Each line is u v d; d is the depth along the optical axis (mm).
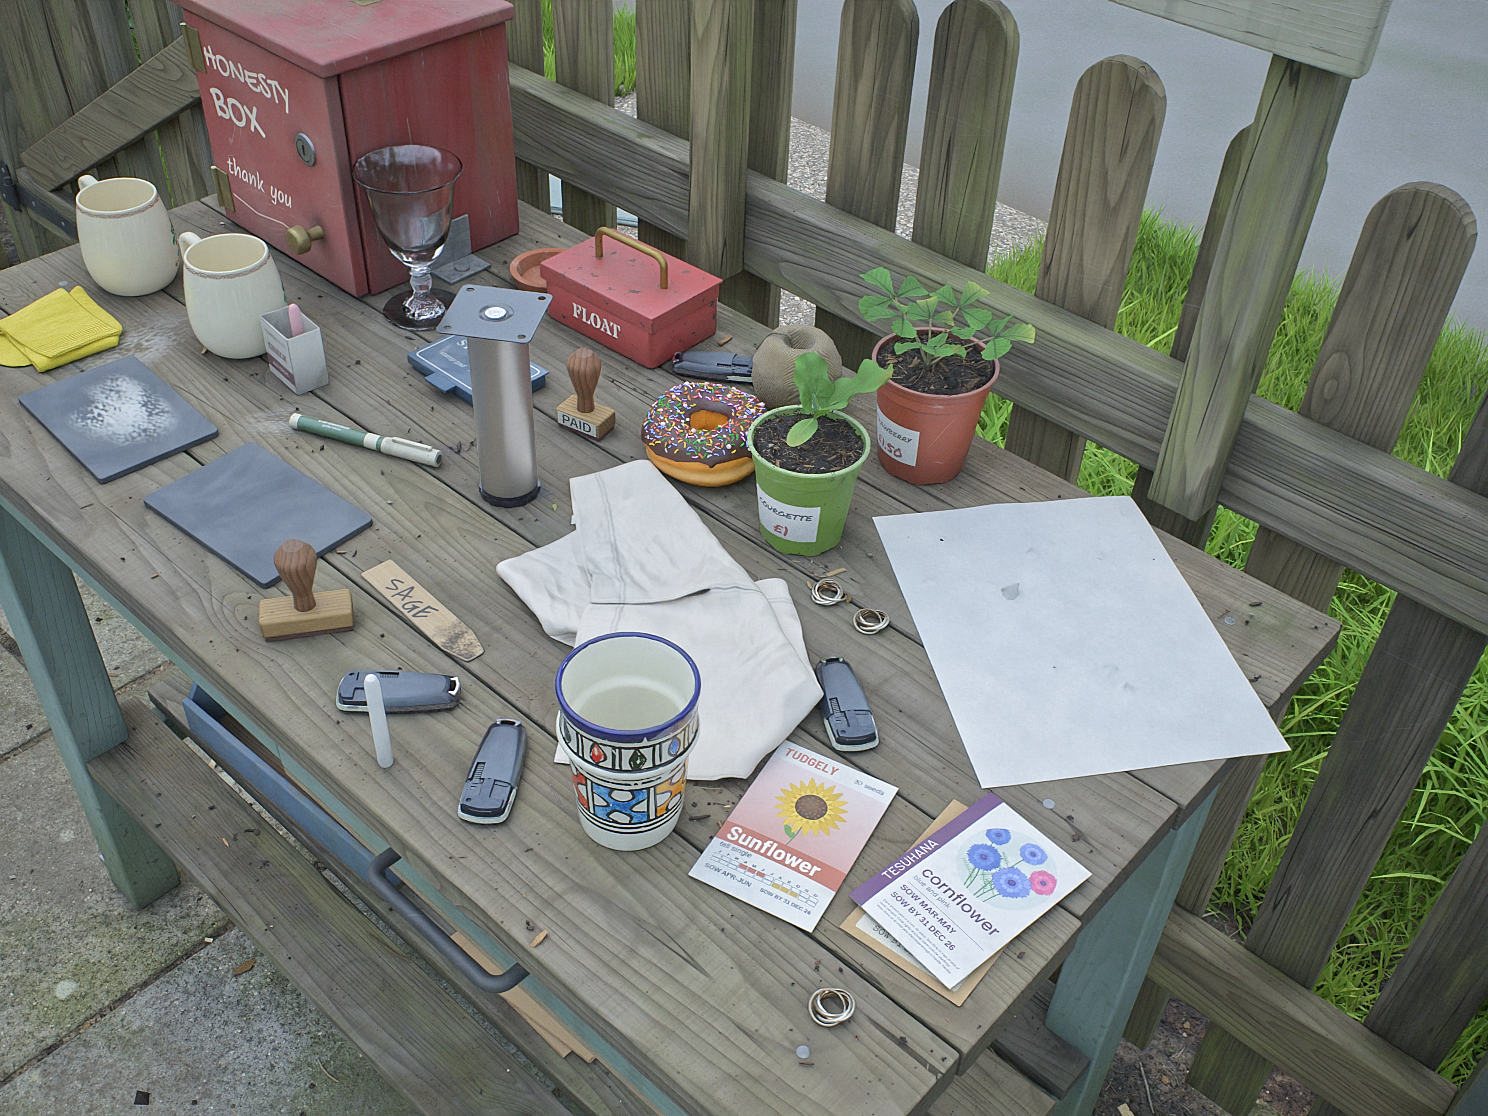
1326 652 1060
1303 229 999
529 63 1548
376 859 962
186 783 1576
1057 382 1214
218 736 1563
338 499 1109
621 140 1446
